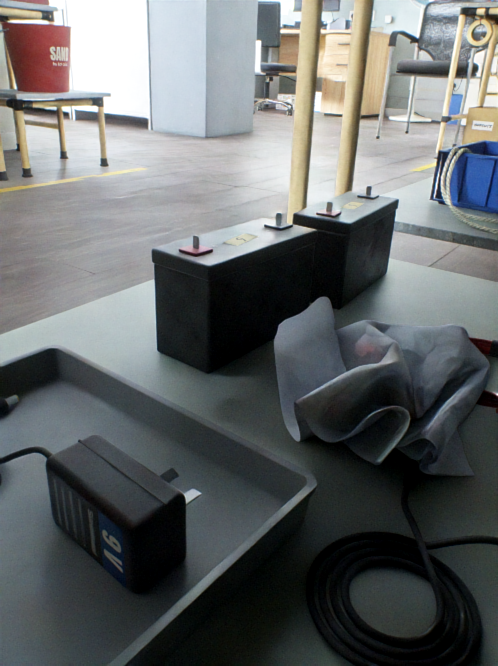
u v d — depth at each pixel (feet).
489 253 4.977
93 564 0.927
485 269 4.566
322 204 2.061
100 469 0.919
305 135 2.619
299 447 1.254
